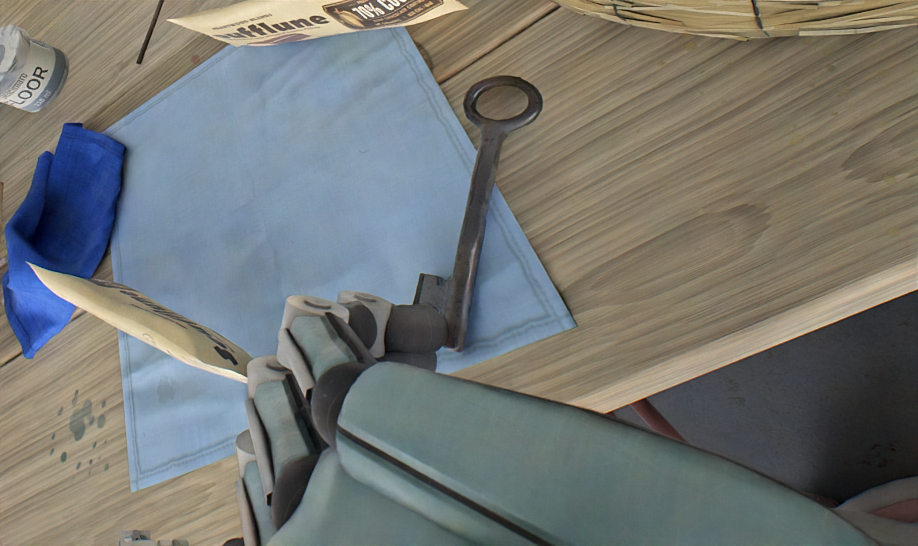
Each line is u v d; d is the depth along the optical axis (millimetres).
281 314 353
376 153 360
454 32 364
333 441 76
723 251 243
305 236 365
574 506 57
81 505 383
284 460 84
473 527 61
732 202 248
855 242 221
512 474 61
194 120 472
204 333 333
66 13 687
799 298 224
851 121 236
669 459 58
